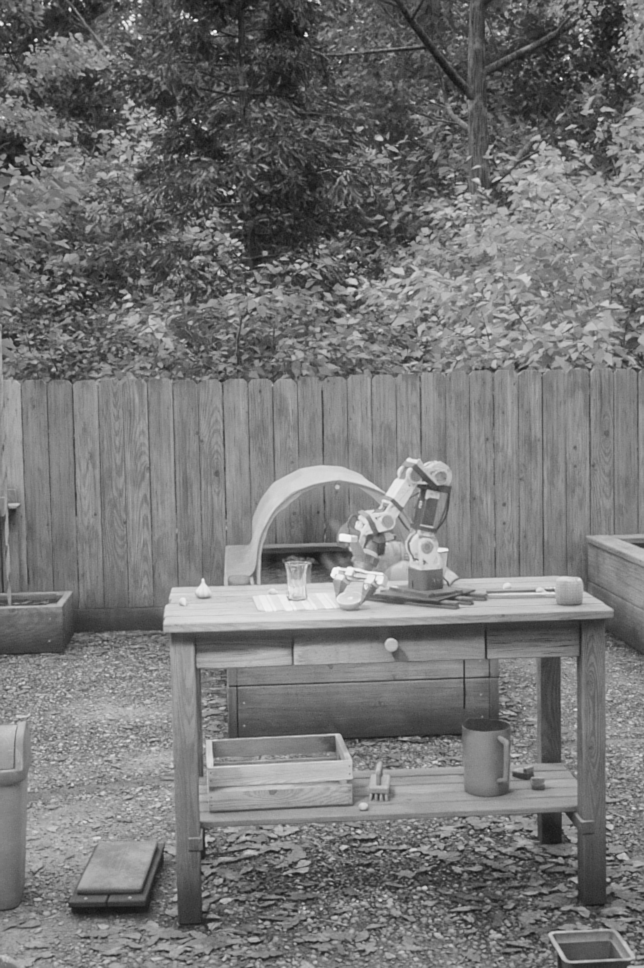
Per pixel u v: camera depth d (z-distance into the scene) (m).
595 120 28.032
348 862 3.854
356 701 5.181
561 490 7.695
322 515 7.607
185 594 3.796
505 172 27.513
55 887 3.717
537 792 3.668
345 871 3.787
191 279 17.361
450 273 24.426
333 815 3.508
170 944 3.320
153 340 13.771
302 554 7.504
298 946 3.294
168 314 10.922
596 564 7.490
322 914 3.496
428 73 32.036
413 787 3.735
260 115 17.929
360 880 3.718
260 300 8.650
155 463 7.515
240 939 3.321
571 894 3.571
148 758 4.985
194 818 3.411
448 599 3.556
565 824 4.130
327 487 7.597
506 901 3.538
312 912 3.495
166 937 3.347
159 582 7.566
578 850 3.542
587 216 9.643
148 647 7.100
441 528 7.660
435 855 3.899
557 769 3.881
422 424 7.608
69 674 6.485
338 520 7.615
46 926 3.446
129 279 24.393
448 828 4.119
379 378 7.571
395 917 3.469
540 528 7.703
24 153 36.983
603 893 3.504
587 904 3.504
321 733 5.181
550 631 3.461
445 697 5.206
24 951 3.291
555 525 7.708
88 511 7.509
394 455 7.610
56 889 3.701
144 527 7.539
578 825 3.509
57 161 25.486
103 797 4.527
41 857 3.944
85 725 5.498
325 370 8.168
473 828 4.135
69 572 7.526
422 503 3.574
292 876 3.757
